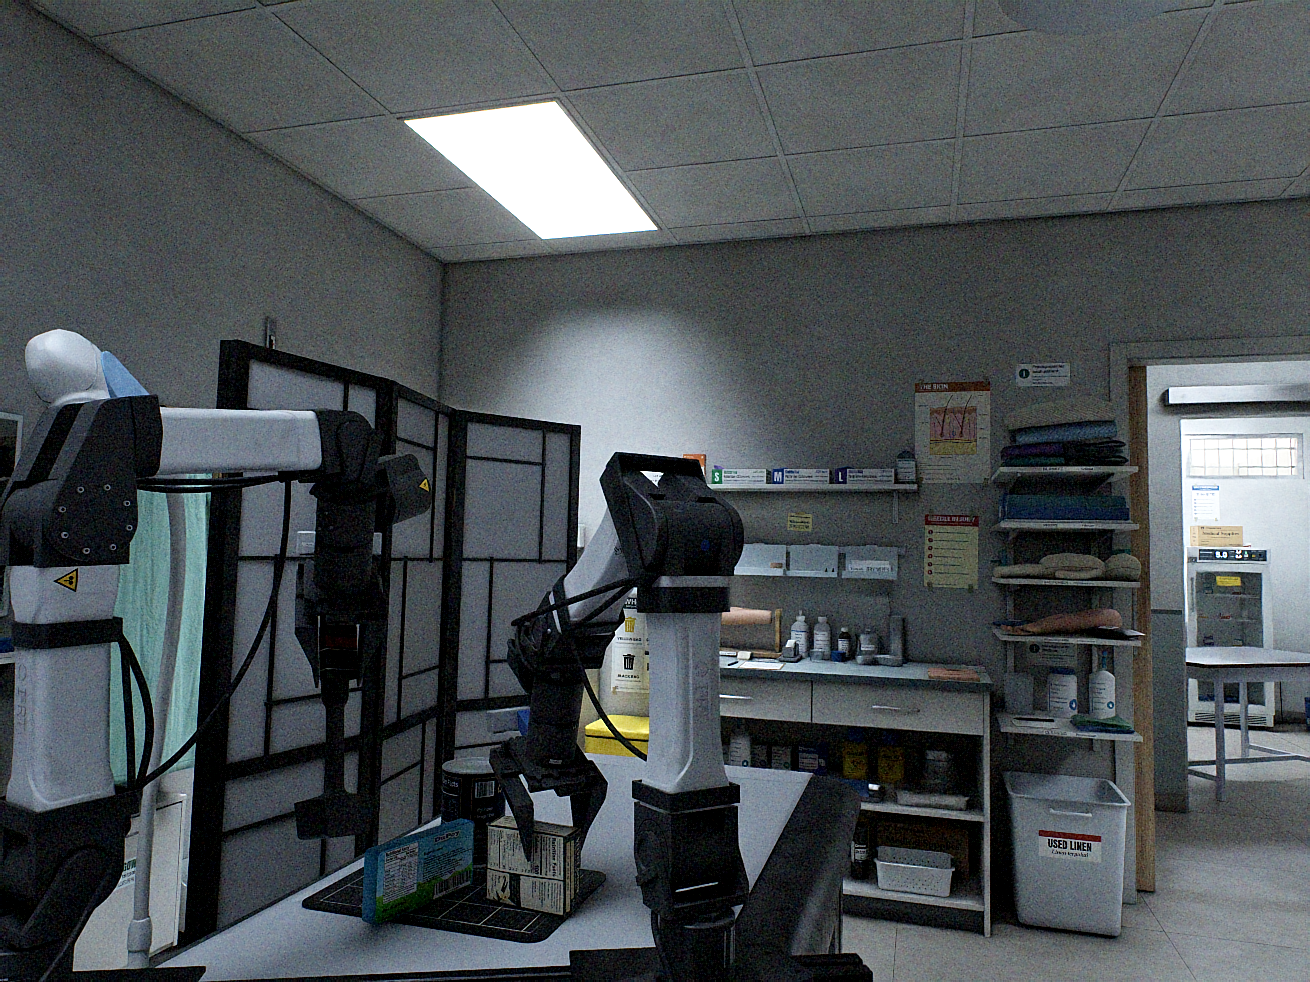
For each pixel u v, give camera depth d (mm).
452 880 1057
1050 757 3542
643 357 4151
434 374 4397
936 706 3186
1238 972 2858
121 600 2537
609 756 1815
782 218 3796
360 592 937
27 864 653
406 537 2261
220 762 1719
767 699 3354
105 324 2630
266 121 3039
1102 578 3169
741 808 1458
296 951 904
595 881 1109
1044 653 3576
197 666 2756
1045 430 3261
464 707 2547
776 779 1654
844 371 3887
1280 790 5234
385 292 3996
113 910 2543
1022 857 3172
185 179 2914
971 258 3775
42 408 2443
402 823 2260
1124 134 2987
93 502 673
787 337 3969
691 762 746
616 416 4165
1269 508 7752
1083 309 3636
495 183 3488
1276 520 7730
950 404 3752
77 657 682
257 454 810
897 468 3713
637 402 4142
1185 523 7923
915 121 2932
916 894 3189
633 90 2779
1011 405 3685
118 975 754
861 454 3839
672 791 737
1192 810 4756
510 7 2370
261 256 3248
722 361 4043
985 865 3101
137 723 2568
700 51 2556
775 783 1625
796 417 3930
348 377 2023
